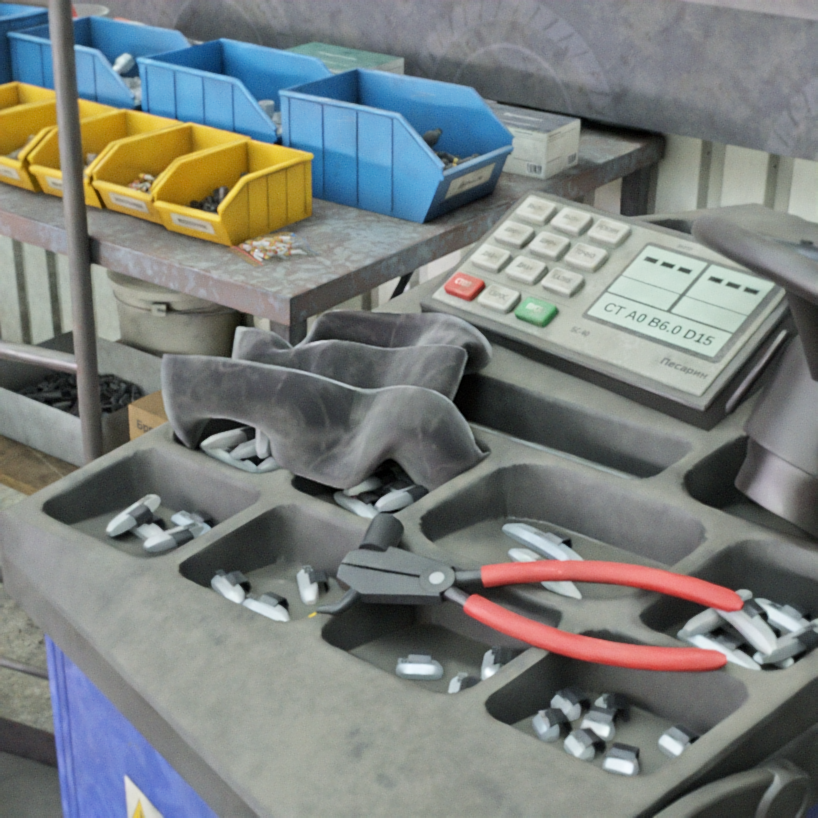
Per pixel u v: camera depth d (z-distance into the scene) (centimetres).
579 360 107.1
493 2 222.8
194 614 95.1
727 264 108.7
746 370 103.0
